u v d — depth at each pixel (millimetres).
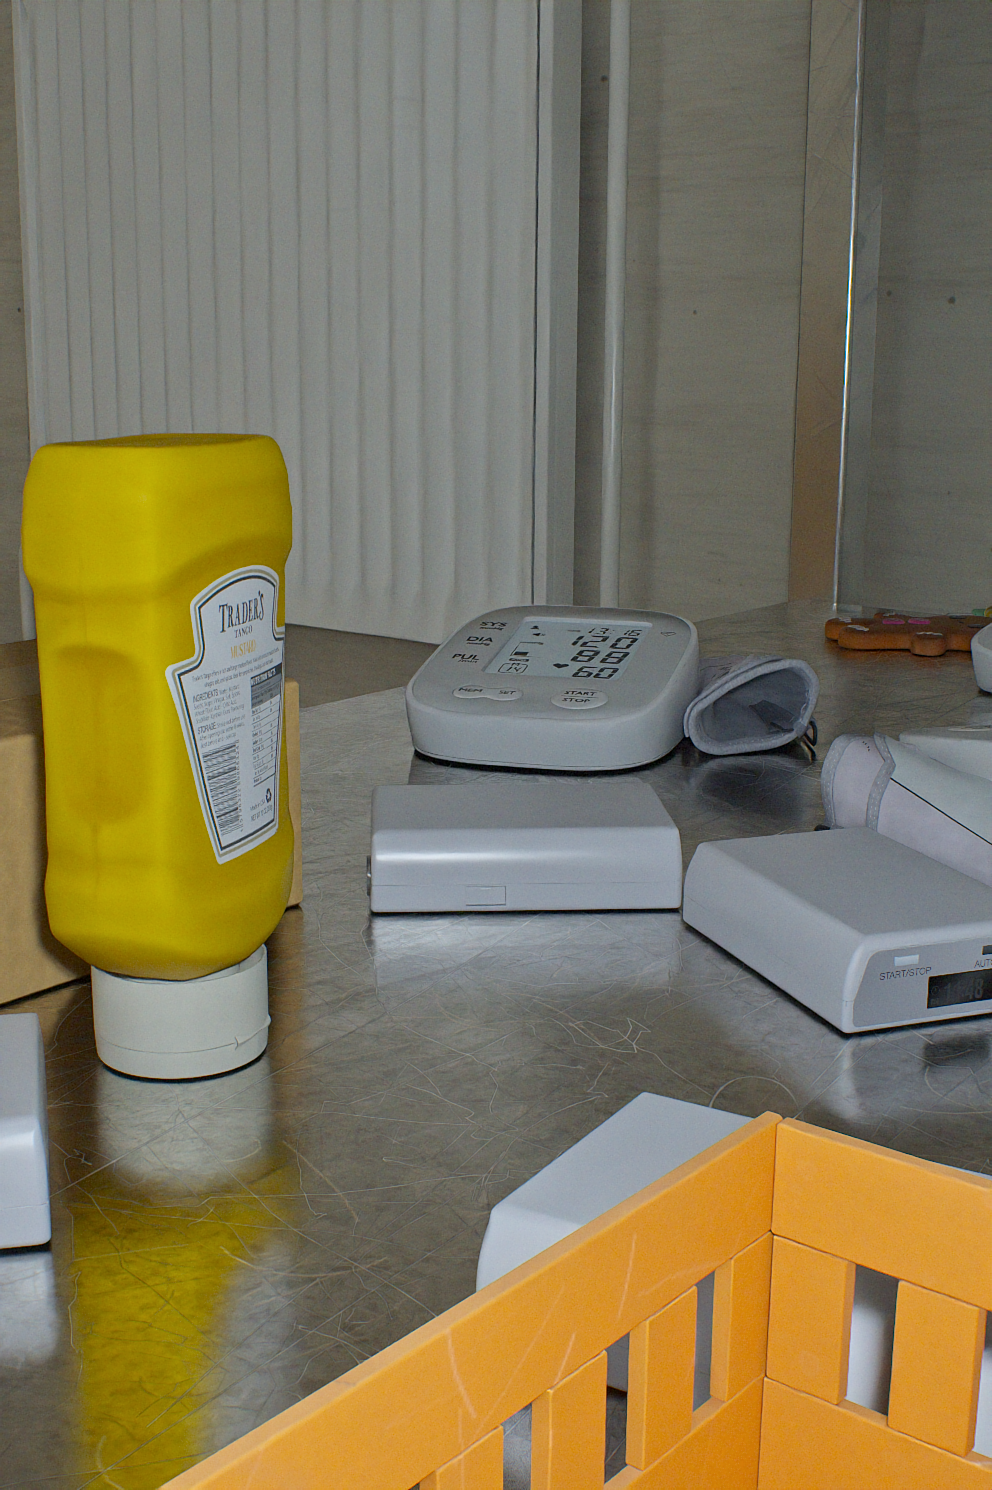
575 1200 300
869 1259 221
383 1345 301
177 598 373
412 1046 430
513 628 799
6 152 1743
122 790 381
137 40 1503
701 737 731
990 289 1153
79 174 1589
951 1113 394
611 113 1243
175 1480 153
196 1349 299
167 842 382
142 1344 300
